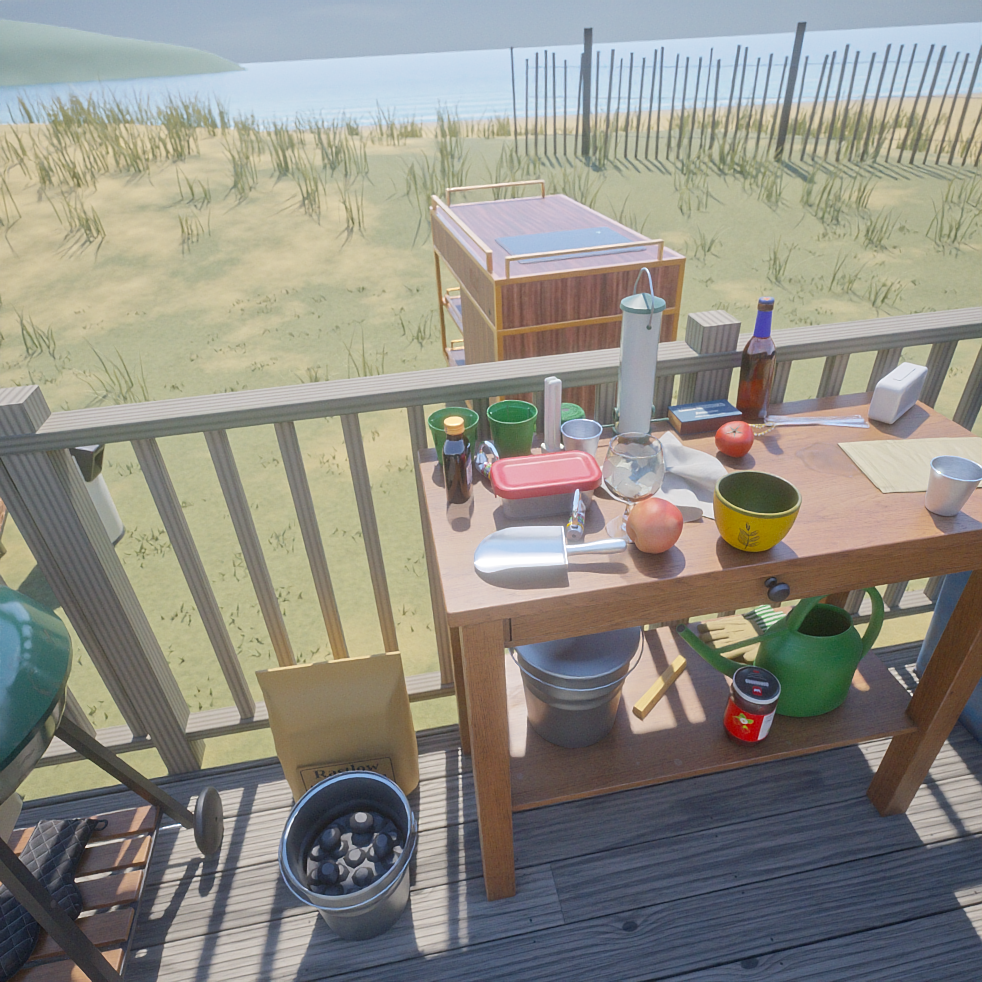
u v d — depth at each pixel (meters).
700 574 0.921
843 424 1.242
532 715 1.333
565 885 1.392
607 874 1.407
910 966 1.244
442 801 1.564
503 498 1.095
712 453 1.182
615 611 0.986
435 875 1.421
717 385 1.311
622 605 0.981
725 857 1.425
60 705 0.978
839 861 1.408
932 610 1.852
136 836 1.526
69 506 1.208
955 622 1.199
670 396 1.331
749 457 1.165
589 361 1.262
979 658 1.195
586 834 1.480
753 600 1.027
